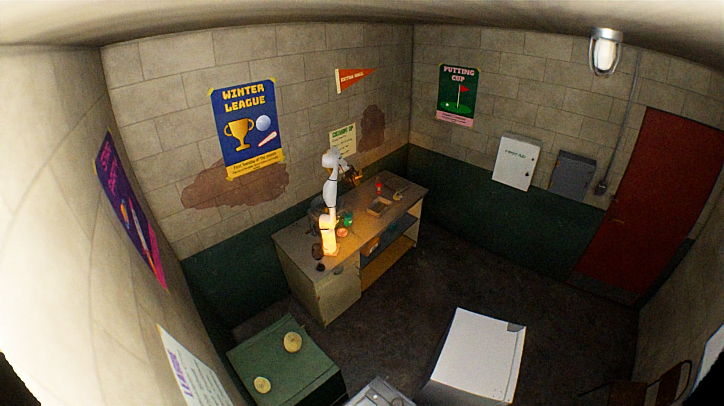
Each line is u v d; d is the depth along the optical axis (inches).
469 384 30.80
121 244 18.99
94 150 20.62
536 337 57.32
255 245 68.12
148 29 23.83
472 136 94.20
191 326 28.14
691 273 28.18
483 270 90.07
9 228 3.72
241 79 55.17
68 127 14.50
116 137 33.66
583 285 68.08
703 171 32.86
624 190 55.31
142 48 37.53
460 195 104.89
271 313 74.43
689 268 30.40
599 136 59.85
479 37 81.67
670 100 40.60
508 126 82.60
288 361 36.49
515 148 77.08
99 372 4.57
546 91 69.93
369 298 82.53
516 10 21.38
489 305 74.15
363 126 91.59
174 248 49.37
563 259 74.31
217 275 59.72
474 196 99.79
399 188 93.99
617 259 57.55
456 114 96.87
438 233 113.70
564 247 73.66
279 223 73.34
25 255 4.22
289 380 32.62
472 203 101.27
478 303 75.85
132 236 23.98
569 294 69.12
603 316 54.30
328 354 61.36
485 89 85.55
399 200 88.18
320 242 69.62
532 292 75.12
